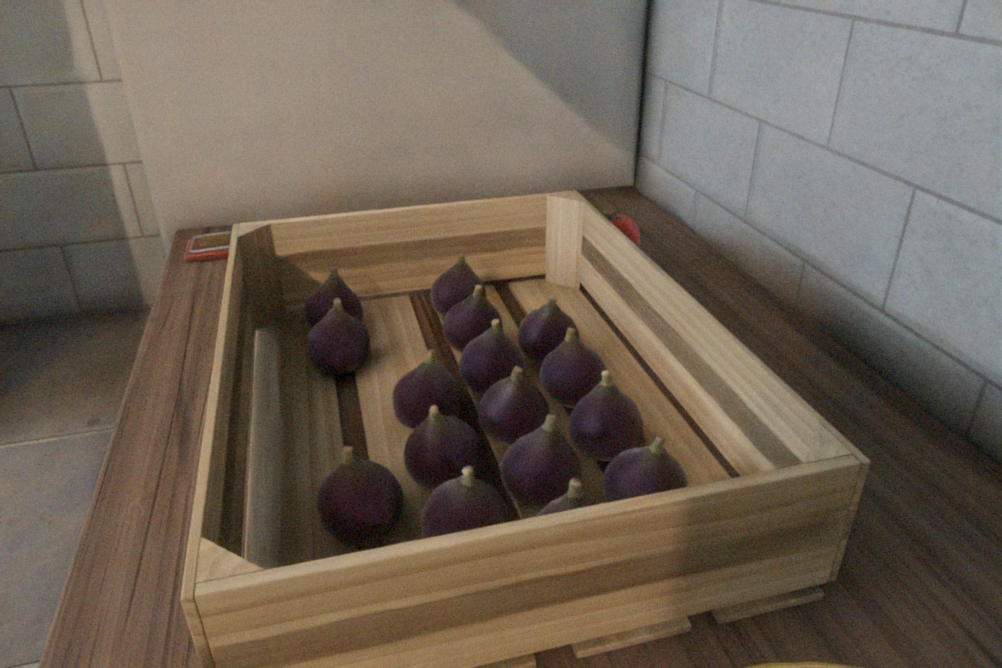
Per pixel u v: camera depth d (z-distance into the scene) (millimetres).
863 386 557
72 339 958
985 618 375
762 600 380
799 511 347
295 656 307
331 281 605
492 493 397
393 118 856
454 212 654
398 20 809
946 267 511
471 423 522
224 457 389
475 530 307
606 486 422
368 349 568
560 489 420
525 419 469
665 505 322
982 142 471
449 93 859
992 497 451
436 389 486
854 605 382
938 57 494
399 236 652
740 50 713
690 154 833
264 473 470
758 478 333
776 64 662
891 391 551
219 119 809
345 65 816
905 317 554
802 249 662
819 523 355
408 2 803
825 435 360
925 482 464
